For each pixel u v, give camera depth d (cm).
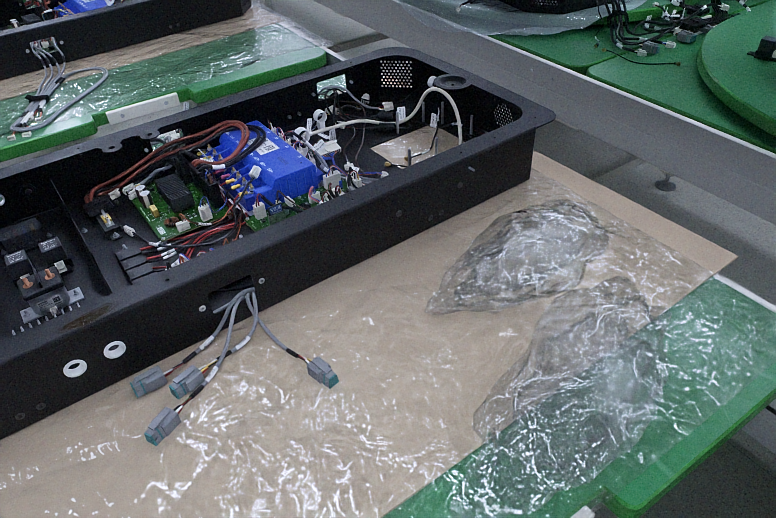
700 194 236.8
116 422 67.9
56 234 96.0
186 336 75.0
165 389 71.3
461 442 64.2
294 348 75.5
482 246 89.7
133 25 159.5
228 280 74.5
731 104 117.4
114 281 86.3
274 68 146.5
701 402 67.2
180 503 60.1
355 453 63.7
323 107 124.3
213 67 148.6
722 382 69.2
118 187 104.4
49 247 86.6
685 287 81.2
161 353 74.0
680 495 142.0
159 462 63.8
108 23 155.5
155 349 73.1
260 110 115.9
